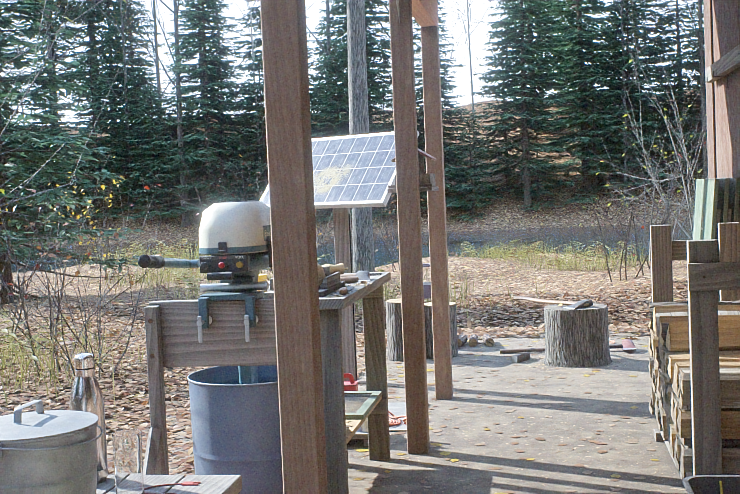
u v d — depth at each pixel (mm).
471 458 4519
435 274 5767
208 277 2933
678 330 3973
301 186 2459
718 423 3450
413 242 4582
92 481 1989
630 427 4959
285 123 2456
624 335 7895
